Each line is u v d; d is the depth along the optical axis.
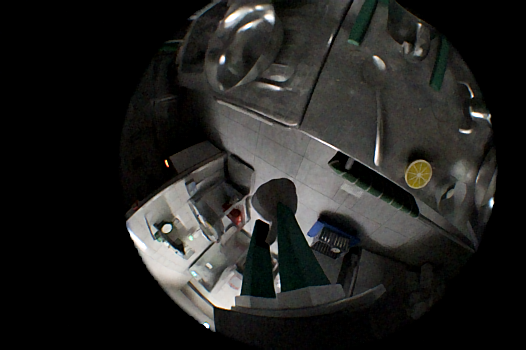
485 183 0.067
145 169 1.594
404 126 0.176
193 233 1.556
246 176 1.725
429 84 0.118
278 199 0.123
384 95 0.170
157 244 0.696
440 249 1.045
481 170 0.087
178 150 2.289
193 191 1.303
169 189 0.954
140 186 1.431
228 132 1.639
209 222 1.265
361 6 0.091
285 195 0.127
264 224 0.129
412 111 0.159
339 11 0.114
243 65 0.234
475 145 0.100
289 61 0.206
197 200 1.521
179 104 2.108
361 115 0.200
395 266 1.344
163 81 1.222
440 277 0.857
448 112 0.122
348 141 0.228
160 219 0.819
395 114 0.175
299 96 0.227
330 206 1.476
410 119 0.166
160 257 0.689
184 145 2.442
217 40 0.156
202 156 1.598
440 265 1.096
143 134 1.278
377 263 1.377
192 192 1.287
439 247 1.046
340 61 0.171
